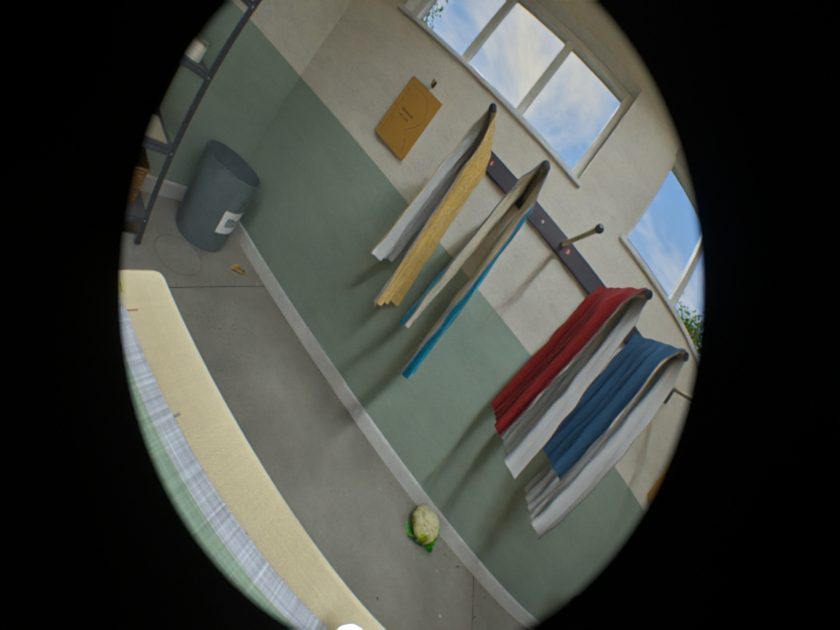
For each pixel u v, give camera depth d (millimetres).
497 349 1619
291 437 1326
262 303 1827
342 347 1854
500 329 1614
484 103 1616
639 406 1094
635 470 1422
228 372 1256
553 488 1297
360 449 1682
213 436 211
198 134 1560
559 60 1604
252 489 210
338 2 1737
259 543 185
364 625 197
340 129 1840
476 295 1644
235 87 1576
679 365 990
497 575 1624
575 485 1164
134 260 1106
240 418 1156
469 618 1339
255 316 1684
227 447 216
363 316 1816
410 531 1491
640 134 1399
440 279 1248
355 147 1815
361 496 1430
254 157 2017
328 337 1878
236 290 1682
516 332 1593
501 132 1596
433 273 1703
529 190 1363
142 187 1385
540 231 1527
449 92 1664
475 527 1657
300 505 1117
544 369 1306
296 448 1306
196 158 1649
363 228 1808
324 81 1868
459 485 1680
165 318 237
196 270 1479
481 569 1635
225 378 1220
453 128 1662
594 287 1461
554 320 1542
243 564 162
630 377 1174
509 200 1210
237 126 1768
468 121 1641
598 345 1217
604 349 1112
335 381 1855
